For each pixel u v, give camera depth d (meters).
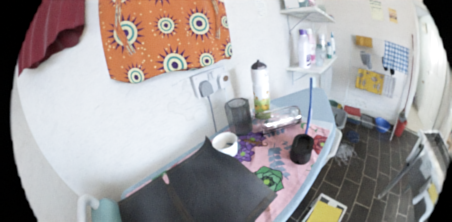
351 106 1.597
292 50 0.878
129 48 0.246
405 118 0.797
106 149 0.313
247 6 0.513
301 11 0.586
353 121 1.458
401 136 0.856
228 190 0.289
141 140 0.400
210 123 0.584
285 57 0.835
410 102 0.713
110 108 0.304
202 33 0.366
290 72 0.932
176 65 0.356
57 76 0.138
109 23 0.189
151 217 0.232
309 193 0.928
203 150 0.416
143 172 0.426
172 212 0.248
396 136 0.915
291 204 0.229
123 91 0.322
